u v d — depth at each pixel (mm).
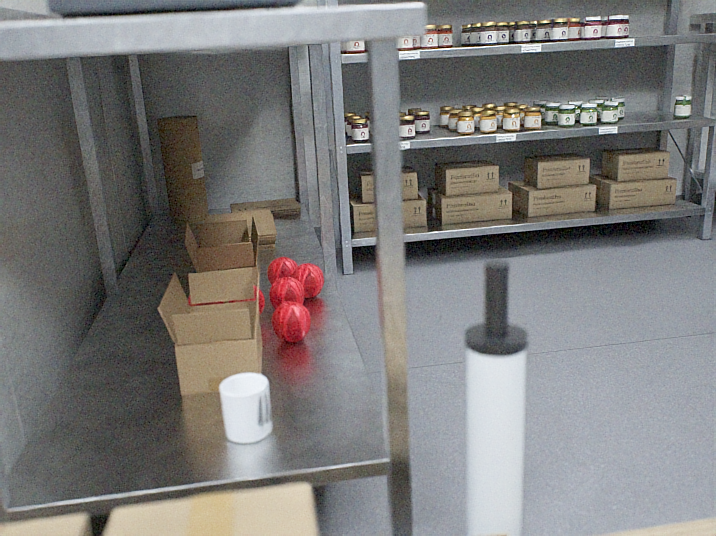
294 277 1824
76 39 838
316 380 1394
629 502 1326
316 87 1879
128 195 2609
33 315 1446
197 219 2740
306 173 2938
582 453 1488
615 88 3114
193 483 1083
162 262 2237
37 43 833
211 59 2821
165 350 1573
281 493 811
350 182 3060
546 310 2264
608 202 2914
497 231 2761
